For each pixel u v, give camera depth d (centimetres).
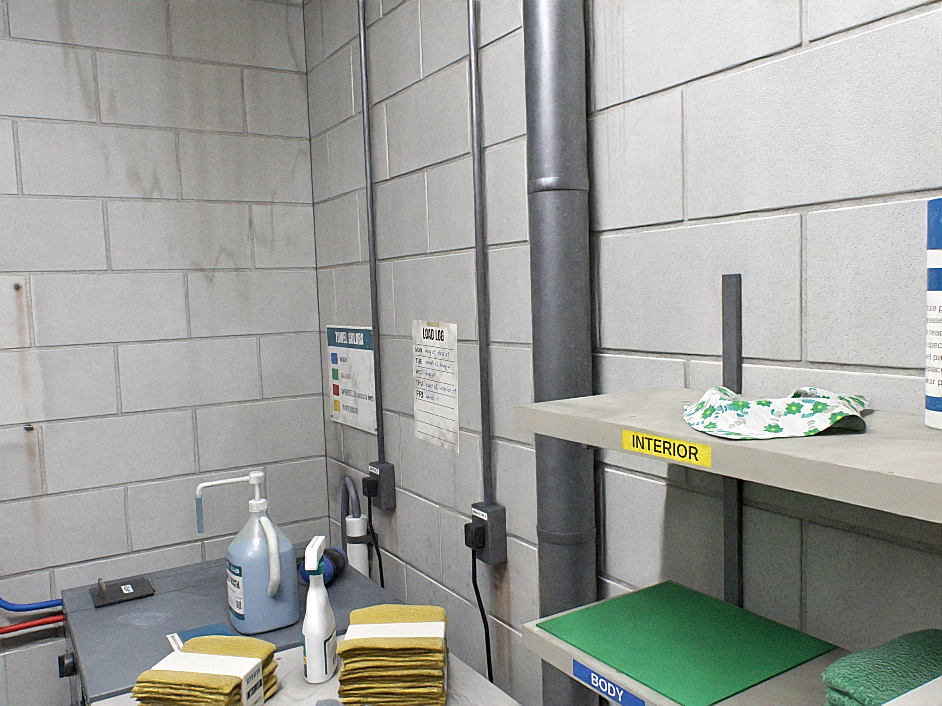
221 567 224.7
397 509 214.1
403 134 194.9
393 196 202.2
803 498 105.0
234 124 236.9
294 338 250.2
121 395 224.7
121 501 226.1
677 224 121.0
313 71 242.9
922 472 63.0
